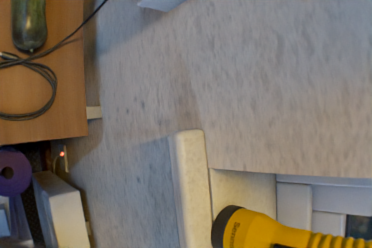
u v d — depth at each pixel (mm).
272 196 311
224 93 206
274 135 172
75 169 604
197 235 209
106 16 387
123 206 384
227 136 207
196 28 225
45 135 318
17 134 290
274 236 183
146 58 296
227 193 242
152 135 297
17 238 342
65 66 344
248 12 179
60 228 470
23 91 299
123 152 364
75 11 356
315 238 160
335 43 131
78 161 571
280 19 159
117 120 372
